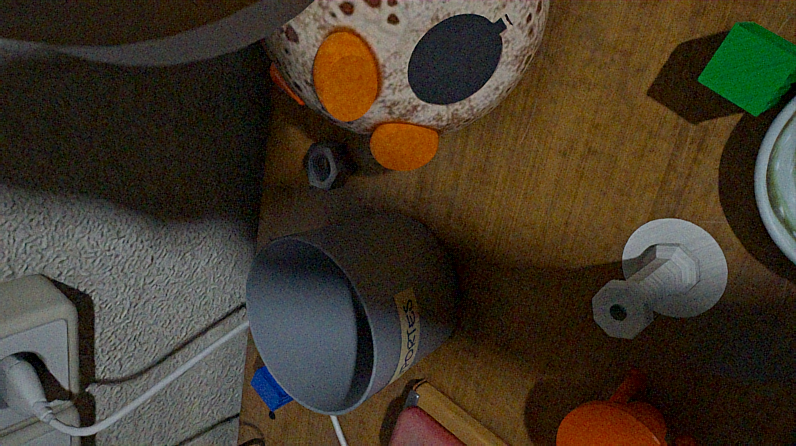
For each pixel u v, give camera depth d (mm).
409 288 397
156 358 567
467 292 437
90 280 488
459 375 457
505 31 291
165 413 601
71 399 457
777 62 267
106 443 561
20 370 405
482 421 453
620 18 338
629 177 353
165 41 56
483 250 422
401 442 457
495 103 320
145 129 474
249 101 535
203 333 598
